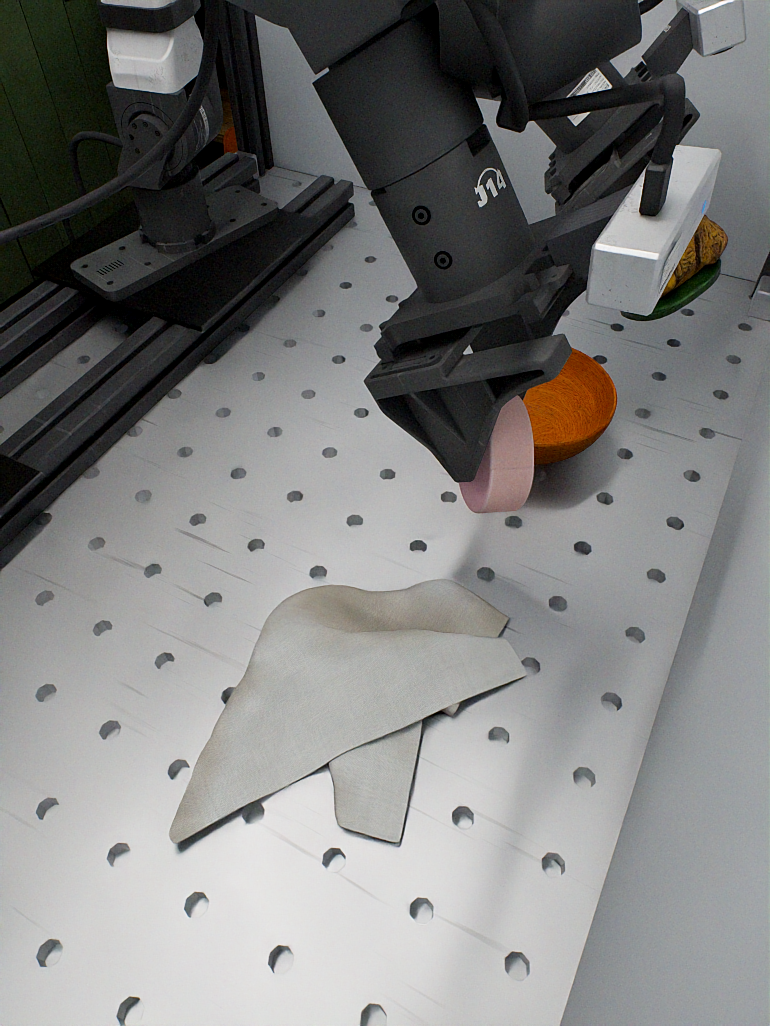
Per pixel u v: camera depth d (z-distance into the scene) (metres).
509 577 0.506
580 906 0.376
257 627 0.485
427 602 0.477
